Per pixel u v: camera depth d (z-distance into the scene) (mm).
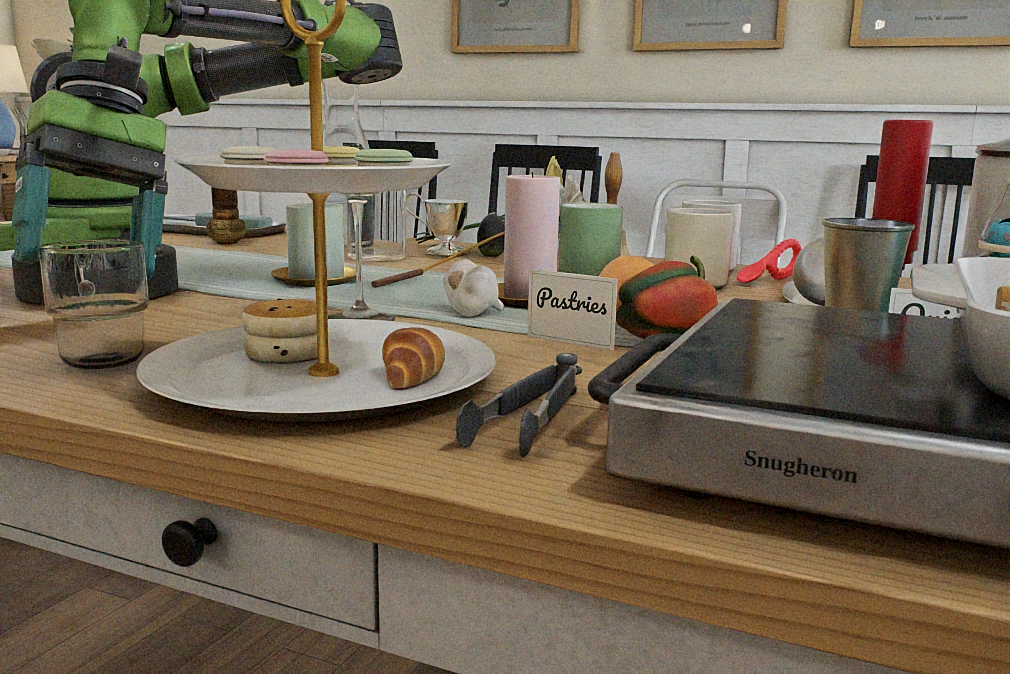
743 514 468
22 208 679
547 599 522
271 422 596
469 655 554
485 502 477
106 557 681
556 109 2989
